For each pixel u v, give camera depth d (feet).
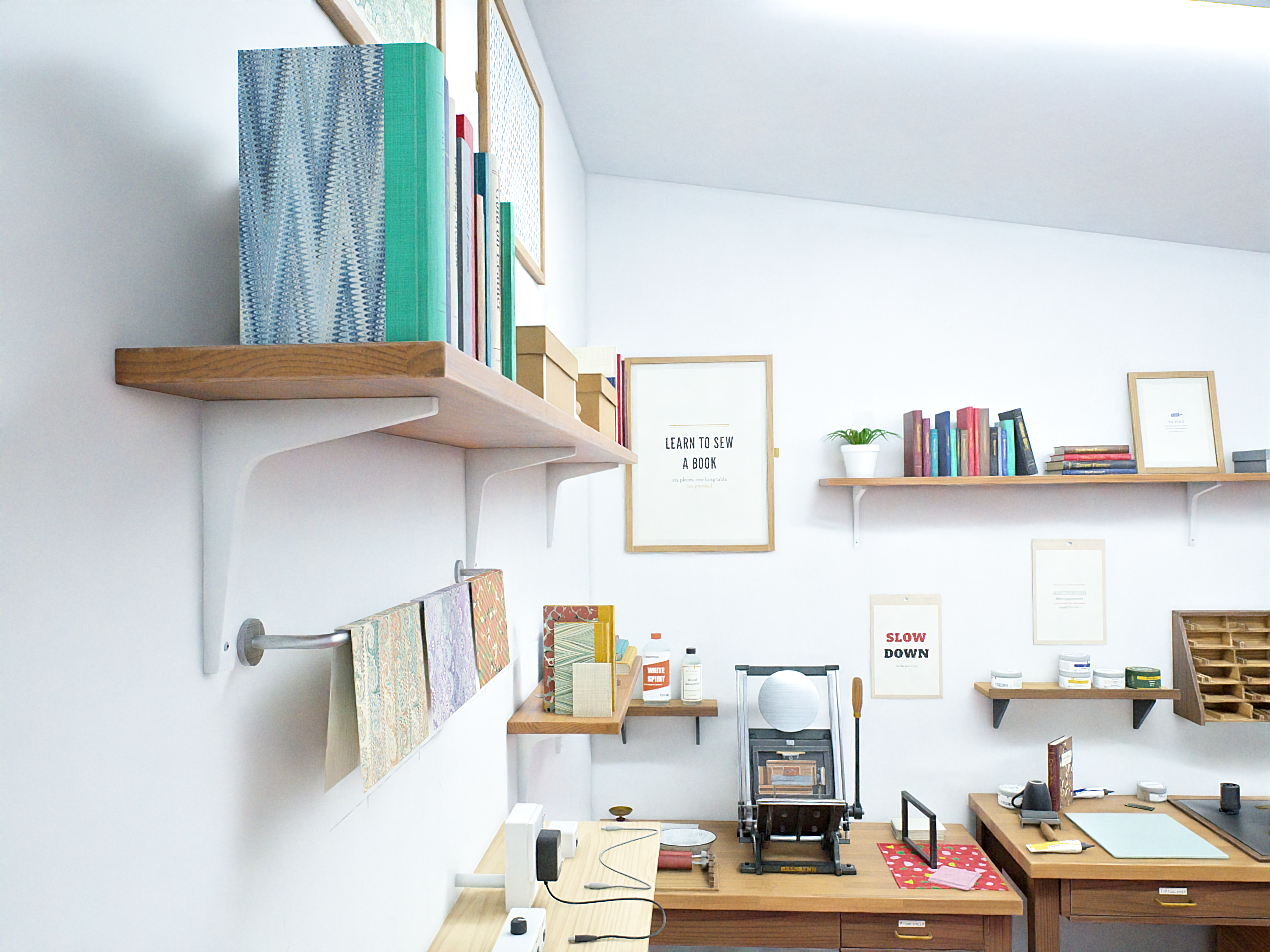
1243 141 7.681
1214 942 10.283
